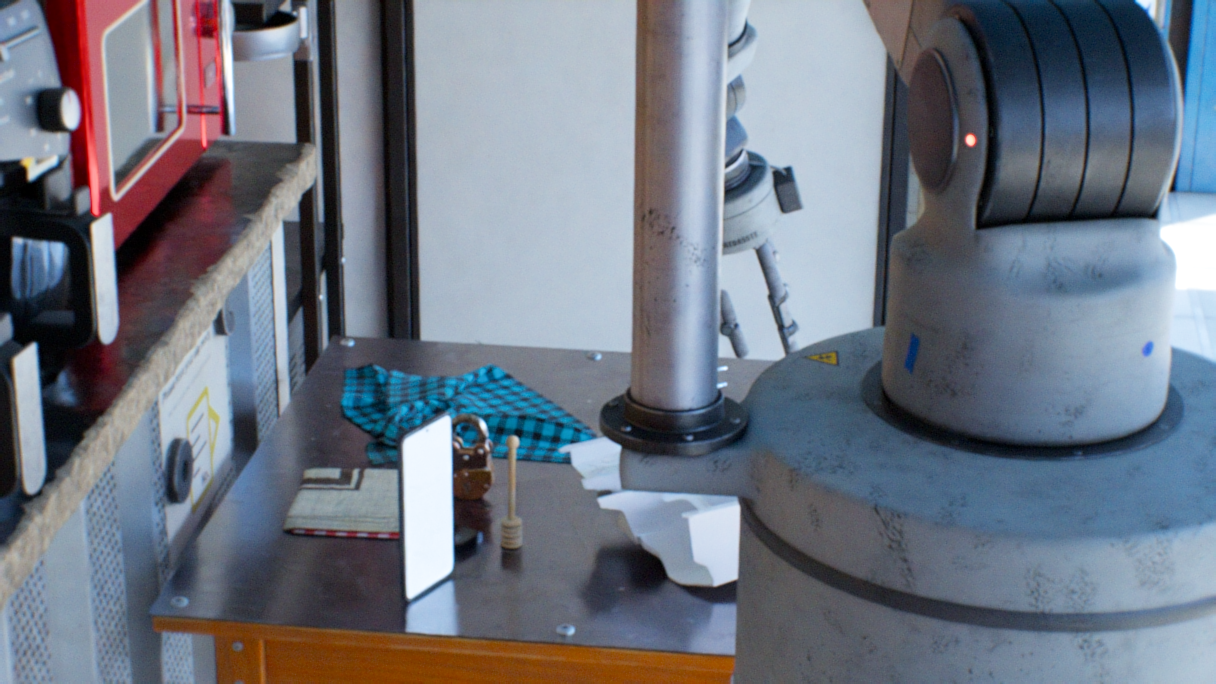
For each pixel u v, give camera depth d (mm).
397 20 3661
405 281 3810
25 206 1971
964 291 1389
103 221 1969
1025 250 1386
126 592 2249
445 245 3785
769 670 1441
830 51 3615
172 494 2272
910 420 1450
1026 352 1389
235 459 2629
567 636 2103
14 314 1976
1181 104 1397
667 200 1378
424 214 3770
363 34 3717
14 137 1938
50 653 1951
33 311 2007
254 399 2618
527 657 2105
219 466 2471
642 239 1396
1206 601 1335
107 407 1967
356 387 2632
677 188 1375
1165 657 1339
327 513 2313
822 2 3590
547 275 3786
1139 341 1405
